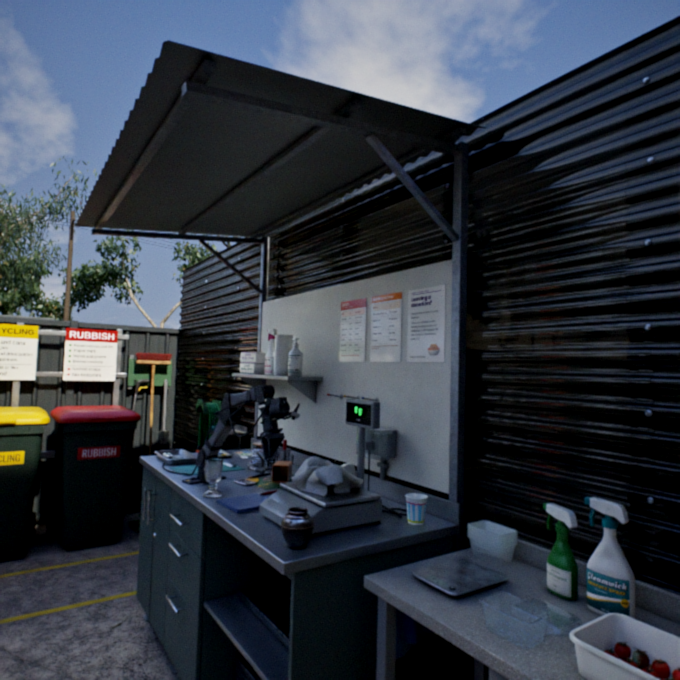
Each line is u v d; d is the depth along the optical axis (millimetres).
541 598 1268
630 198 1385
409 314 2033
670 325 1301
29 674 2254
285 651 1625
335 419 2446
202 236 3031
